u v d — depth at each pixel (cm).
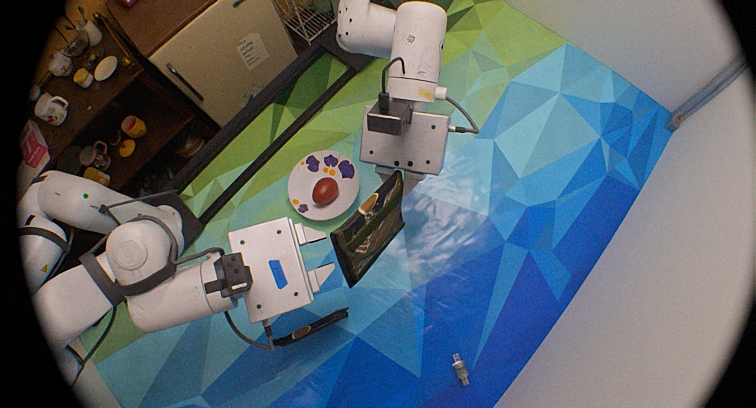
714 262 38.0
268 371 73.4
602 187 81.6
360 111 92.4
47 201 53.0
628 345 43.9
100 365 75.0
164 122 129.0
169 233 40.8
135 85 136.5
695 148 65.1
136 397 72.4
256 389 72.3
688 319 36.0
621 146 84.6
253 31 119.5
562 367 56.1
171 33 95.9
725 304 31.2
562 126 87.3
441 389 70.3
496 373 70.5
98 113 96.4
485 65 94.5
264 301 43.4
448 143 87.8
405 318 75.3
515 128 87.9
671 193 63.3
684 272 43.1
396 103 39.8
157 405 71.7
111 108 125.4
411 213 82.7
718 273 35.9
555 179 83.0
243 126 92.4
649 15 71.6
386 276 78.4
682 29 67.6
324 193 78.8
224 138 90.6
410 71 45.0
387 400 70.2
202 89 119.7
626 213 79.2
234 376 73.4
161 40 94.9
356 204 84.3
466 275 77.4
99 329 78.0
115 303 43.0
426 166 48.6
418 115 47.2
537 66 93.5
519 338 72.4
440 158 47.8
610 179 82.1
